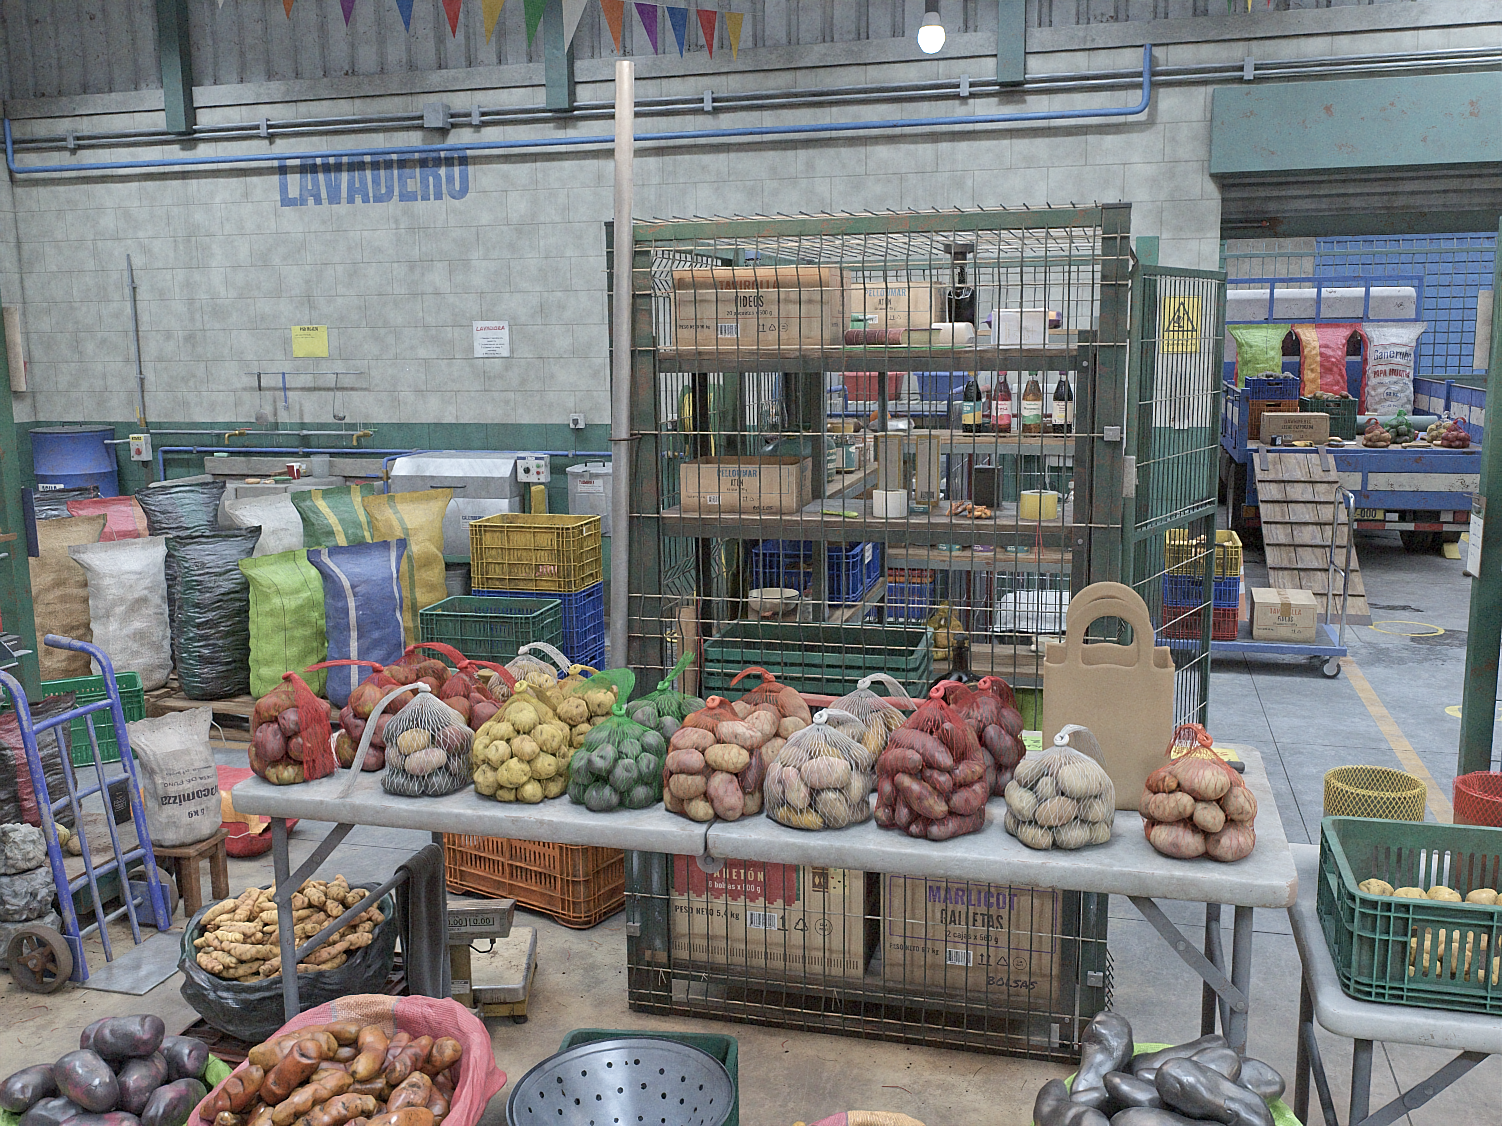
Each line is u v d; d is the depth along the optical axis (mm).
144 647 6255
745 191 7864
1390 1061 3276
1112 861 2080
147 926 4123
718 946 3538
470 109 8180
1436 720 6069
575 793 2351
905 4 7557
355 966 2846
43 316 9271
